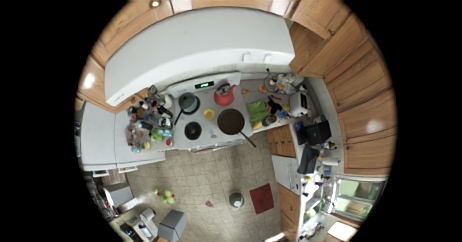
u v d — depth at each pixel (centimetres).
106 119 33.1
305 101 88.7
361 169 23.8
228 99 86.0
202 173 157.1
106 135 31.6
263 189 160.9
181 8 9.5
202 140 84.6
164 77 21.0
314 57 37.2
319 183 77.4
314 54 36.2
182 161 157.1
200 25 15.3
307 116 102.9
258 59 24.8
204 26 15.7
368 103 20.2
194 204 137.3
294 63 54.4
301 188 82.6
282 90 105.1
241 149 176.0
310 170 88.7
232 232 124.6
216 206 142.6
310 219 69.5
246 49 20.4
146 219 67.0
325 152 96.5
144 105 74.8
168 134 72.9
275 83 109.4
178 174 149.5
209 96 95.0
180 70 21.4
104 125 29.8
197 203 139.1
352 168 35.4
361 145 29.2
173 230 63.6
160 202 122.2
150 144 75.5
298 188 90.4
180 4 8.0
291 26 37.5
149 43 12.8
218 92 81.8
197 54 18.4
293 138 97.3
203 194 146.5
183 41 16.0
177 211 121.8
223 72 87.2
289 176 104.8
